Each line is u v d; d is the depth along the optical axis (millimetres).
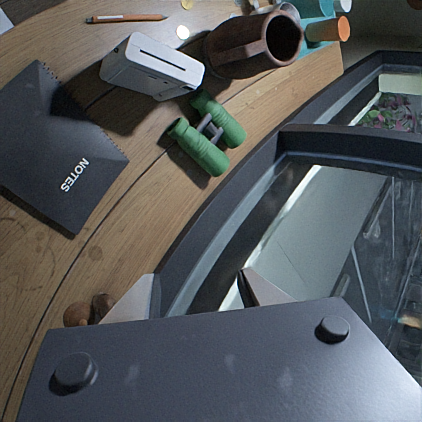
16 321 139
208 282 559
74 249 221
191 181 414
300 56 534
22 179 120
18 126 94
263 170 585
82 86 153
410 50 996
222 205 493
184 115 339
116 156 243
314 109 693
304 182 863
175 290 422
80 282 238
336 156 609
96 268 264
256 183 577
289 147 625
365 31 1308
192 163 401
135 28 175
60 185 173
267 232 748
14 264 133
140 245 341
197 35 275
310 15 422
